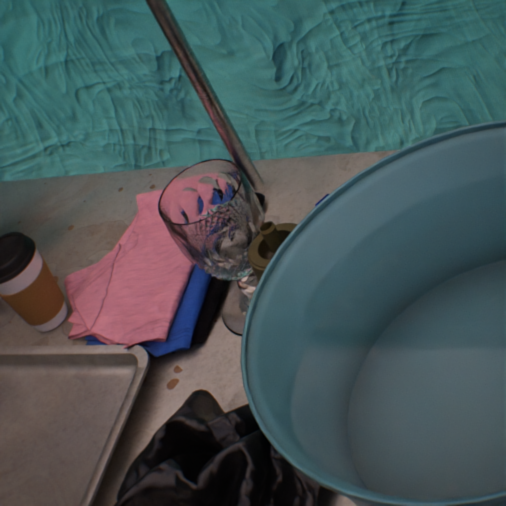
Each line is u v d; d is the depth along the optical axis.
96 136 1.903
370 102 1.640
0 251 1.235
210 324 1.191
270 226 1.034
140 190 1.396
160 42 1.698
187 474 0.985
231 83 1.717
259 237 1.056
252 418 1.031
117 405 1.159
